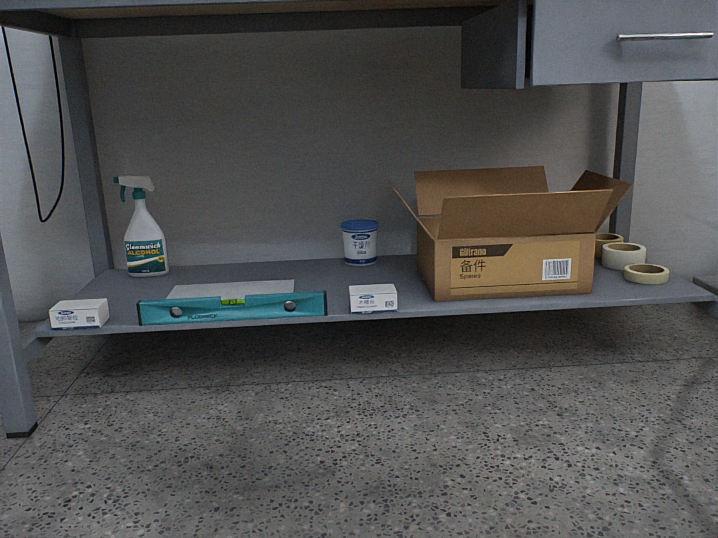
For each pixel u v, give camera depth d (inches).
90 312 52.58
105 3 42.33
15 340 48.77
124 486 43.49
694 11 44.87
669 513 38.80
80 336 70.90
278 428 50.17
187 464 45.78
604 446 46.08
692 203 76.94
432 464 44.69
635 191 76.12
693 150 75.16
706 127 74.49
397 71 70.76
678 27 45.11
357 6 62.28
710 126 74.49
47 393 57.56
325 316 53.97
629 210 72.52
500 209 52.19
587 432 47.98
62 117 70.05
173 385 58.21
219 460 46.13
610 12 44.56
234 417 52.11
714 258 79.07
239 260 75.64
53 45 67.99
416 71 70.88
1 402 49.25
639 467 43.46
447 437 48.01
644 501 39.98
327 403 53.84
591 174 62.24
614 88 72.64
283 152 72.47
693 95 73.38
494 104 72.36
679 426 48.33
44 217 72.92
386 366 60.49
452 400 53.56
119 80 69.34
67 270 74.77
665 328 67.04
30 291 75.21
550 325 69.02
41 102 69.49
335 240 75.64
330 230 75.28
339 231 75.37
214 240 74.80
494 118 72.79
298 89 70.68
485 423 49.77
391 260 70.07
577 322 69.58
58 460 46.89
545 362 60.07
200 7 58.67
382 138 72.68
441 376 58.01
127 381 59.37
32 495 42.88
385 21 65.85
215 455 46.78
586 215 53.48
